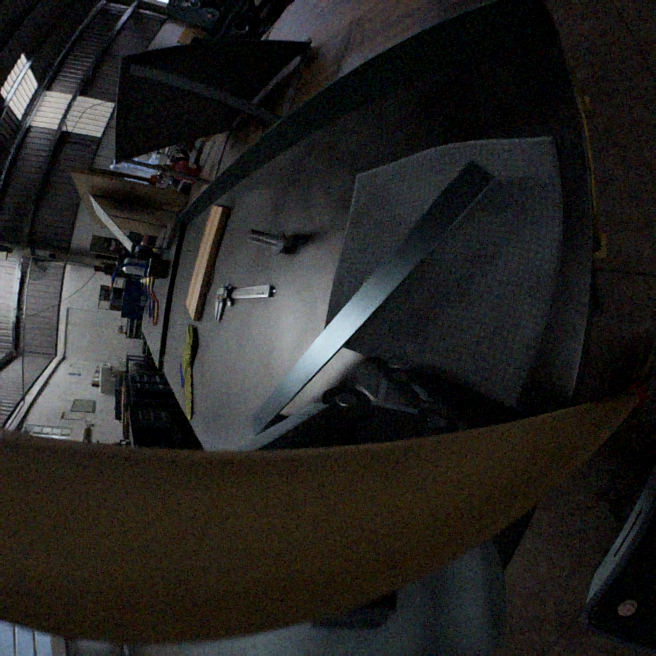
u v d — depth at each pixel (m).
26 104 3.147
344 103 0.297
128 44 4.299
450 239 0.202
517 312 0.161
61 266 4.896
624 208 0.575
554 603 0.541
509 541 0.139
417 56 0.199
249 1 2.963
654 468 0.399
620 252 0.597
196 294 0.680
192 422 0.672
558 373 0.138
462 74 0.192
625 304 0.586
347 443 0.122
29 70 2.561
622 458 0.536
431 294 0.212
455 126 0.201
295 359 0.341
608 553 0.429
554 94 0.133
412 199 0.232
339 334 0.238
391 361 0.234
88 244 5.104
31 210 3.893
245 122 0.601
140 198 1.090
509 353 0.163
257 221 0.479
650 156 0.475
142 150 0.580
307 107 0.314
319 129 0.363
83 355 5.362
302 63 0.401
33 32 1.867
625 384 0.568
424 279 0.217
